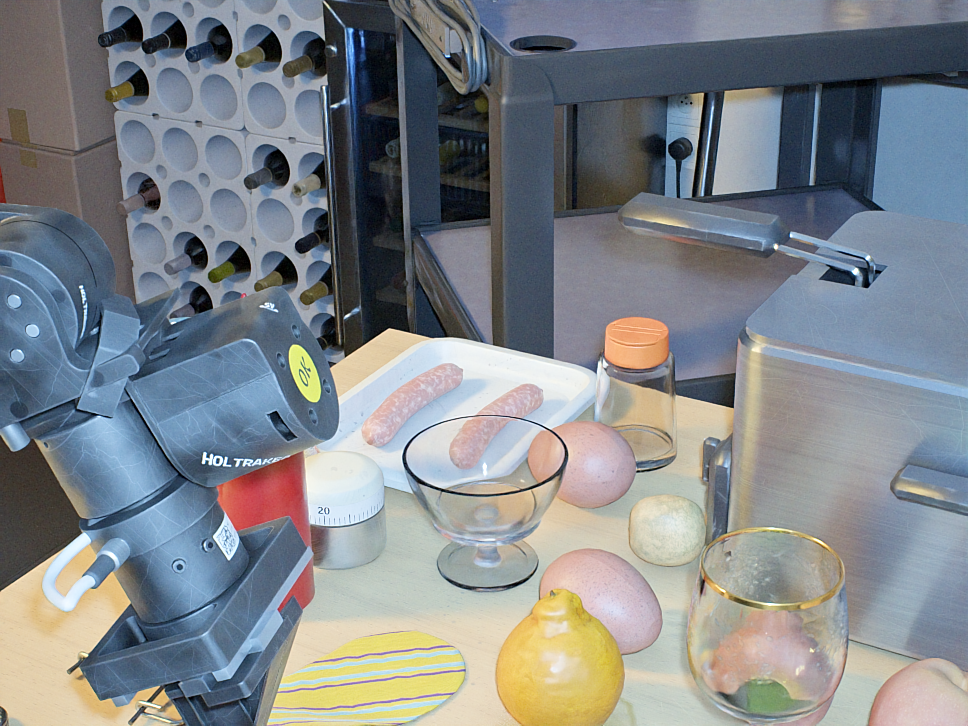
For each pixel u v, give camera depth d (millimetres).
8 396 657
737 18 1716
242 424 659
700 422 1216
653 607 929
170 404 661
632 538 1030
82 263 664
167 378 656
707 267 2087
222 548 709
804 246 2147
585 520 1092
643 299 1996
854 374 868
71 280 650
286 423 658
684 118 3009
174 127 3362
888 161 2848
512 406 1197
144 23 3291
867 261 976
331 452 1057
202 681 683
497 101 1589
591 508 1106
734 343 1876
